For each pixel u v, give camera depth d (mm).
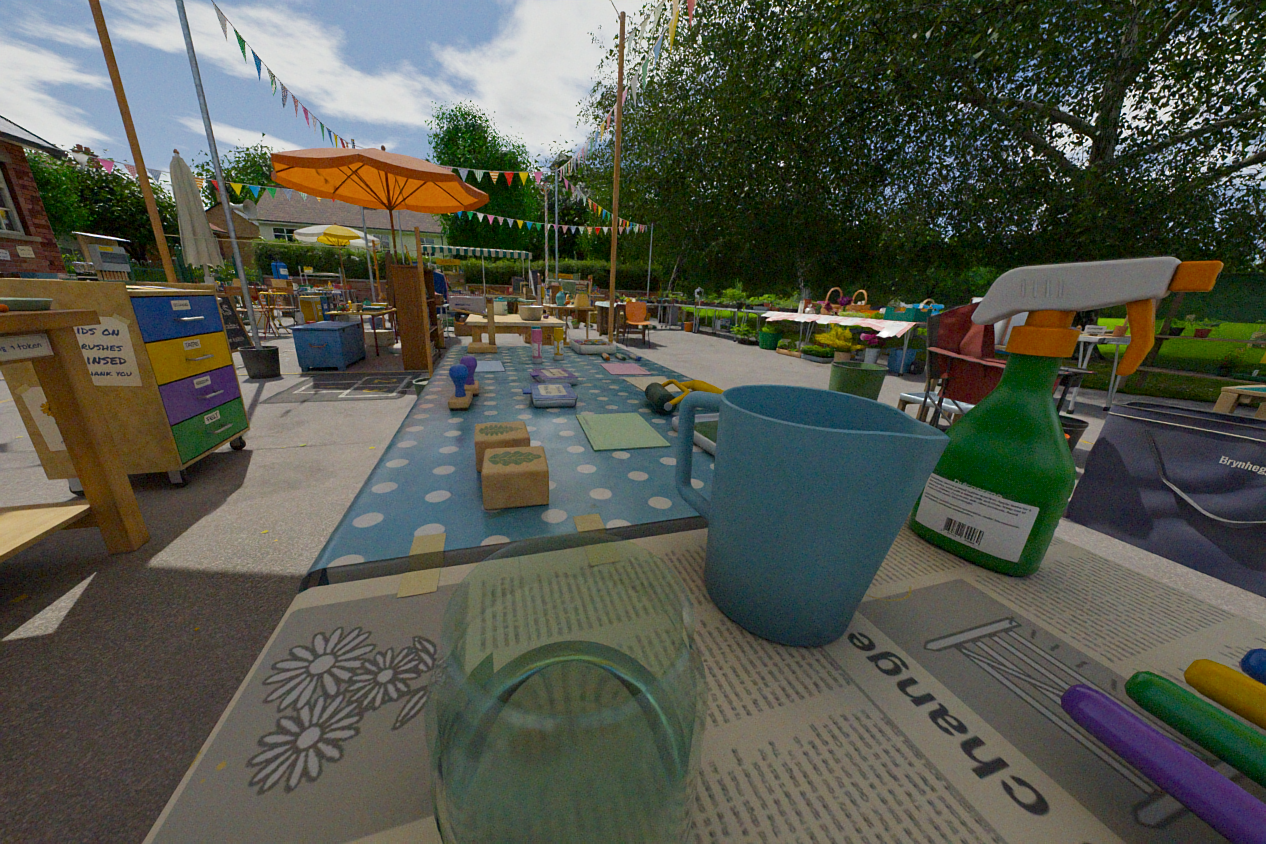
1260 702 169
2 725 810
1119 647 235
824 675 210
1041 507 272
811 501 195
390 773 161
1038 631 244
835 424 263
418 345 4360
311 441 2323
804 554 205
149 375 1573
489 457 376
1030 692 205
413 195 5880
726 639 230
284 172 4730
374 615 238
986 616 255
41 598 1130
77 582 1193
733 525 227
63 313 1119
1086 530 1683
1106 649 233
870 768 169
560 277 15821
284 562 1311
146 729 812
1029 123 5312
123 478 1309
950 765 171
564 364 1093
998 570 294
